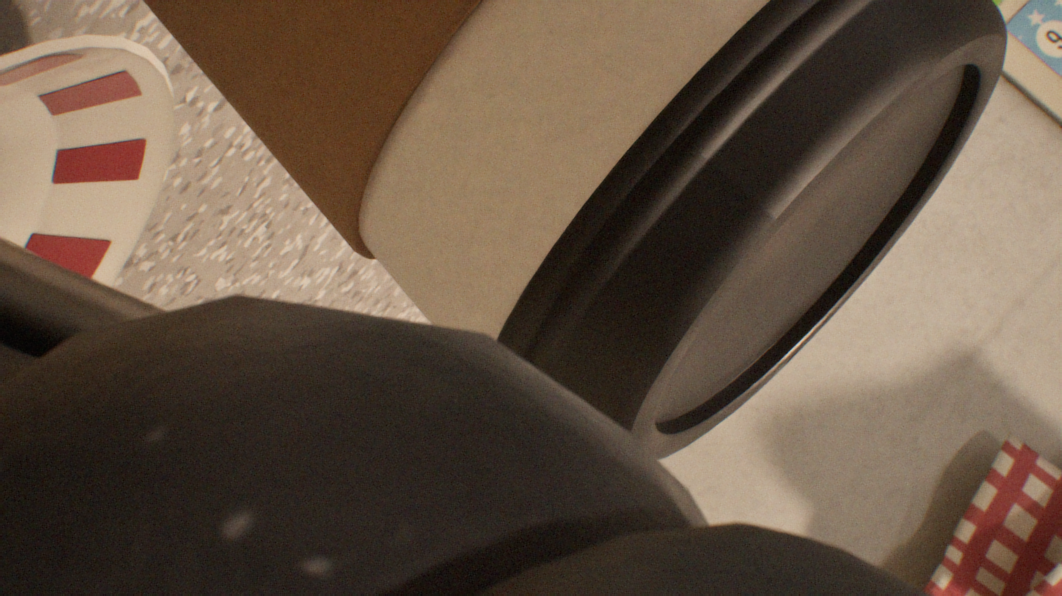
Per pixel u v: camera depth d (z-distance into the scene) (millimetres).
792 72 240
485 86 246
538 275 245
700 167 239
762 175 239
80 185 365
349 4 250
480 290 252
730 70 238
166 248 460
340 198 262
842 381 1536
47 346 55
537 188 244
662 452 274
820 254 277
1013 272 1561
